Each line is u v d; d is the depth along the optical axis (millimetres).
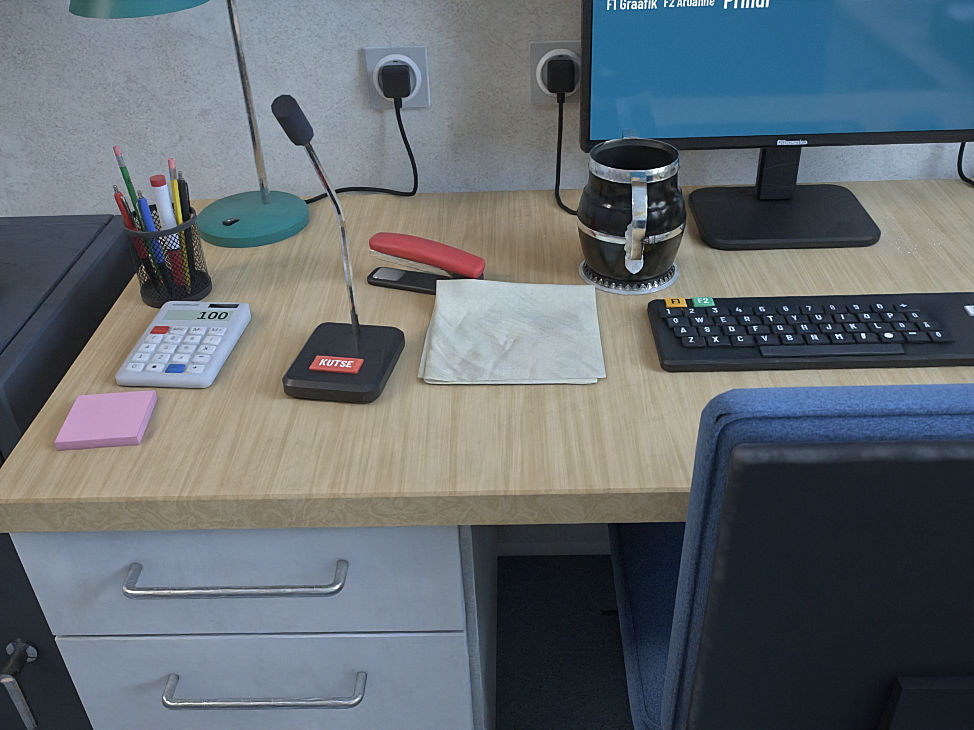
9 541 1145
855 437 650
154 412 931
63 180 1379
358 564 892
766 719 828
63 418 928
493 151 1345
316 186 1378
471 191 1379
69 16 1251
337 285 1135
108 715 1024
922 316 996
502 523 834
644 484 816
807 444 638
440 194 1350
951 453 630
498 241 1218
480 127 1326
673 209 1051
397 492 819
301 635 950
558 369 960
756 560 696
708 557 735
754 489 650
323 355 965
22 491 838
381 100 1297
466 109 1312
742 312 1016
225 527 841
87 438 882
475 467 843
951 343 957
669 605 1061
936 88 1134
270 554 887
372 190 1367
